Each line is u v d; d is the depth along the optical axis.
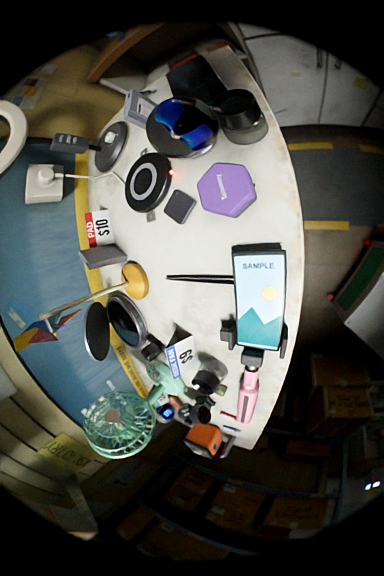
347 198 0.484
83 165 0.239
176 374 0.226
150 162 0.154
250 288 0.143
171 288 0.221
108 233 0.253
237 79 0.056
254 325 0.153
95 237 0.238
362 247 0.528
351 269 0.608
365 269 0.467
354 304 0.465
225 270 0.168
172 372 0.219
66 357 0.255
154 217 0.192
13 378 0.130
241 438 0.293
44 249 0.213
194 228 0.170
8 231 0.135
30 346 0.184
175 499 0.308
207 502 0.347
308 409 0.635
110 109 0.223
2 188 0.092
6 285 0.146
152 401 0.277
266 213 0.124
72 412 0.231
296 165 0.572
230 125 0.079
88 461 0.198
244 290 0.147
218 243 0.161
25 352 0.171
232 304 0.178
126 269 0.245
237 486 0.362
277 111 0.329
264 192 0.117
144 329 0.287
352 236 0.549
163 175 0.153
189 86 0.077
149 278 0.240
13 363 0.140
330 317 0.760
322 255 0.695
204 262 0.179
